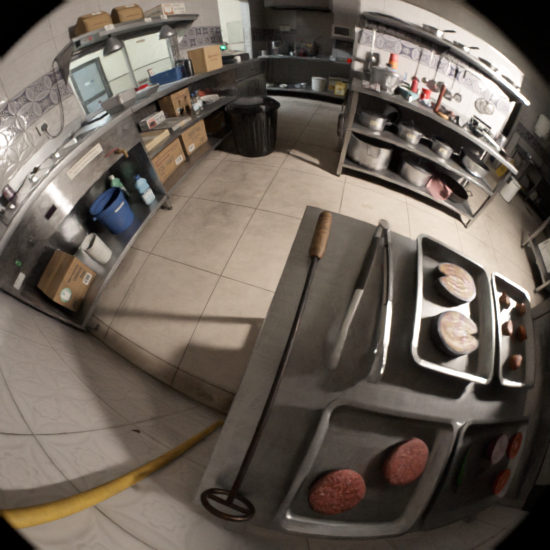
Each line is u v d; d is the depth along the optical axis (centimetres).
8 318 34.1
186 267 129.1
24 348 31.0
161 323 113.5
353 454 20.8
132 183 135.8
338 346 24.9
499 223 144.5
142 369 101.5
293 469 20.7
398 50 65.9
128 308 118.4
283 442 22.6
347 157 155.2
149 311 117.0
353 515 15.9
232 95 160.4
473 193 165.7
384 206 147.4
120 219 117.0
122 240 122.0
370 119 112.3
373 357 26.7
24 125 38.3
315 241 32.4
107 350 98.7
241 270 126.1
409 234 134.5
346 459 20.6
